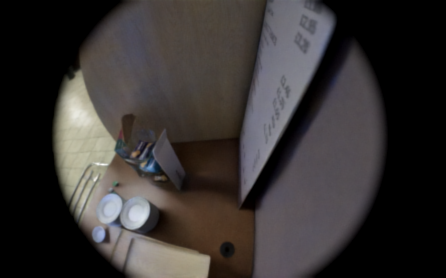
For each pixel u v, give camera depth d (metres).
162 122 0.924
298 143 0.302
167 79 0.703
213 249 0.667
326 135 0.202
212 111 0.881
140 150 0.646
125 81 0.687
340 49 0.167
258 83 0.530
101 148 2.173
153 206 0.727
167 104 0.819
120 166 0.975
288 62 0.261
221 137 1.081
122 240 0.564
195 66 0.664
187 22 0.522
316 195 0.212
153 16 0.492
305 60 0.198
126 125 0.710
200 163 0.971
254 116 0.555
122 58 0.599
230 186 0.866
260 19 0.527
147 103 0.802
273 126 0.326
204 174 0.920
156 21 0.507
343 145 0.163
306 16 0.190
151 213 0.677
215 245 0.678
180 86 0.738
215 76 0.710
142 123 0.917
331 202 0.172
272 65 0.365
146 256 0.519
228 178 0.898
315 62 0.172
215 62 0.656
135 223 0.631
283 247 0.308
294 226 0.272
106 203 0.715
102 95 0.731
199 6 0.483
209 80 0.724
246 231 0.712
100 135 2.352
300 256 0.222
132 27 0.510
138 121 0.841
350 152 0.149
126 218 0.645
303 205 0.250
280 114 0.289
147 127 0.949
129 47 0.568
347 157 0.154
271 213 0.455
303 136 0.280
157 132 0.993
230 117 0.930
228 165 0.953
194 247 0.674
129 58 0.604
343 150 0.162
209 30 0.551
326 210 0.180
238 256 0.643
